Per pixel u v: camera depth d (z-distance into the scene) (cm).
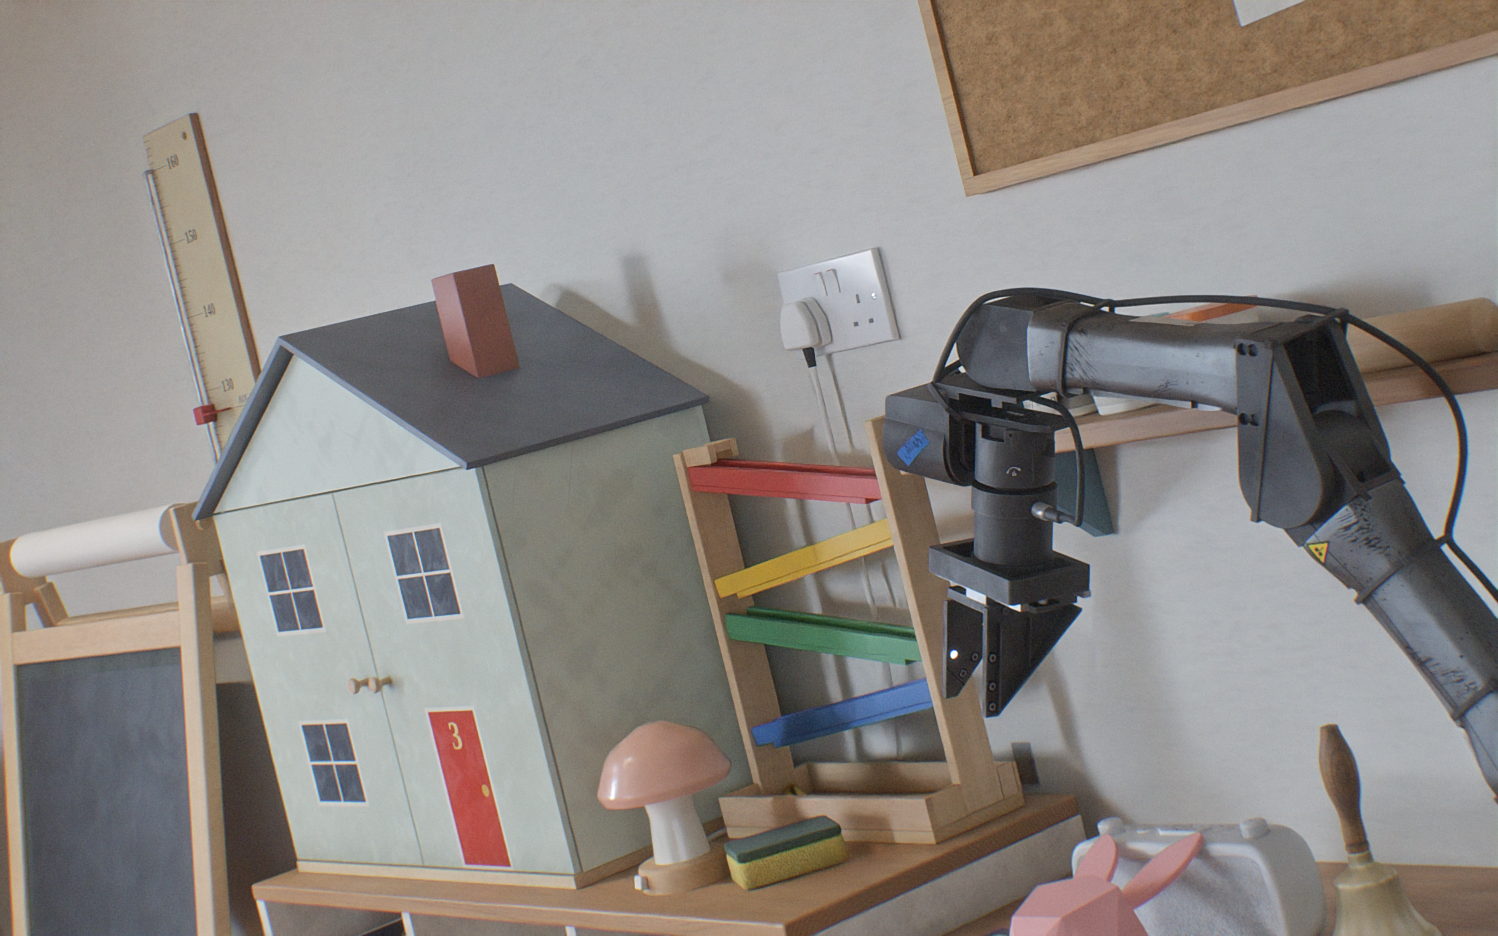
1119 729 222.9
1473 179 184.0
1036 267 220.0
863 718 231.3
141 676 297.4
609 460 246.2
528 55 273.2
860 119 233.9
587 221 270.6
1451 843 197.0
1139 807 222.8
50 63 366.4
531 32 271.9
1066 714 227.8
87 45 356.0
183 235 341.1
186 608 287.3
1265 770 210.5
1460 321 174.1
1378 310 192.7
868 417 241.1
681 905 220.3
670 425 251.0
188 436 354.8
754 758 244.8
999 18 216.0
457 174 288.5
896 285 234.5
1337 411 167.6
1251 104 196.2
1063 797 225.1
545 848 240.4
